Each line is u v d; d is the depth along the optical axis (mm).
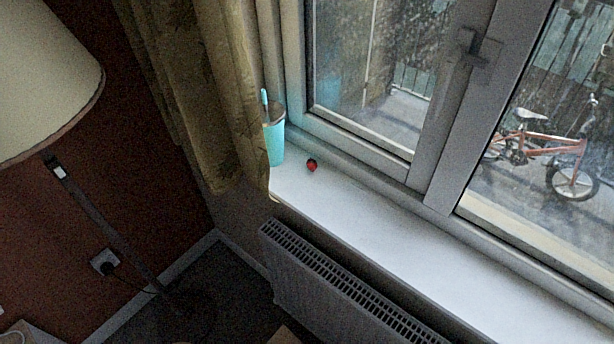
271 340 1192
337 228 837
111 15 888
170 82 662
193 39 649
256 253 1565
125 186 1210
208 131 806
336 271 918
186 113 732
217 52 574
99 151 1060
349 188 922
